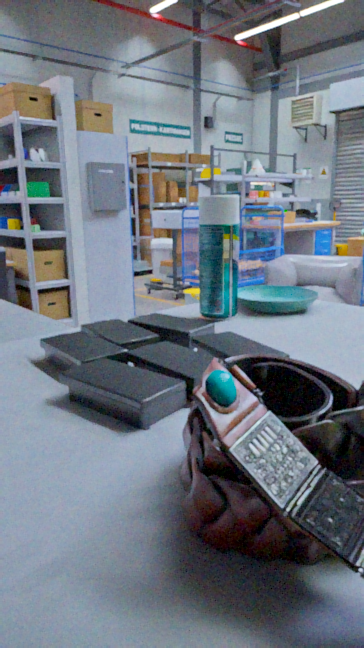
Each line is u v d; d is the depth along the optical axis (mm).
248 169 9209
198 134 9221
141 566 228
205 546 241
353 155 8495
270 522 222
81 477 304
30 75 6882
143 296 6130
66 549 241
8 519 265
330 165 8968
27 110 3609
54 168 3944
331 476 222
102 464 319
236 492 224
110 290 4329
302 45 8950
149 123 8409
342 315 725
